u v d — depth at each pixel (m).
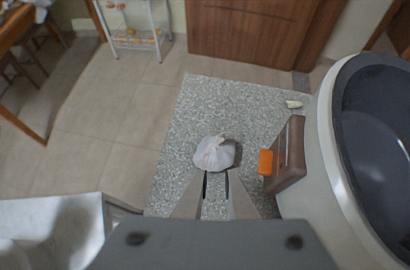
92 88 1.472
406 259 0.096
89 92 1.454
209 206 0.284
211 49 1.533
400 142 0.254
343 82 0.172
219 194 0.292
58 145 1.248
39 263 0.267
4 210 0.347
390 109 0.244
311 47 1.339
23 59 1.686
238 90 0.378
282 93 0.376
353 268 0.147
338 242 0.140
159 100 1.415
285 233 0.067
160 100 1.415
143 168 1.191
